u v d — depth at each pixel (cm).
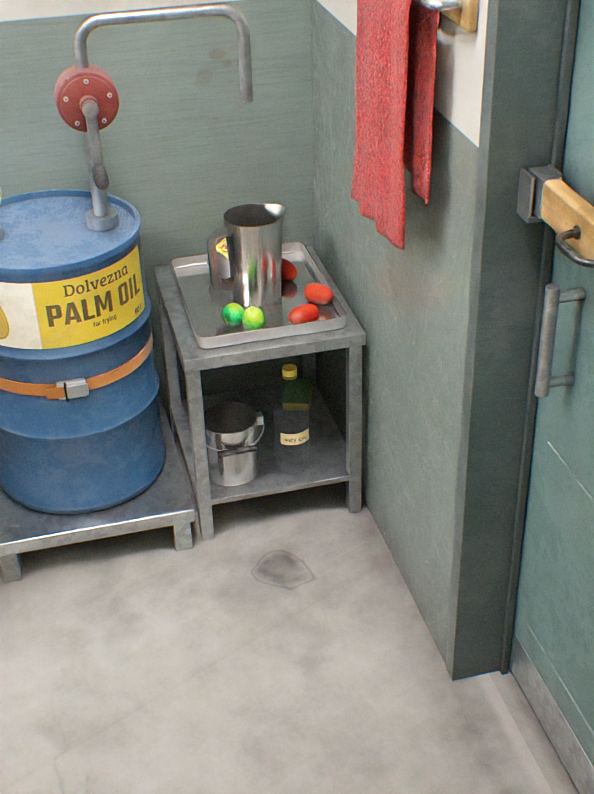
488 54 160.5
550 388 186.6
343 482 282.5
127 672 230.9
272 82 260.0
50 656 235.2
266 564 257.5
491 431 194.7
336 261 266.0
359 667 230.6
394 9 172.6
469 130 173.0
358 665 231.0
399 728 217.2
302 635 238.5
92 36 244.4
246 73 230.0
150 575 255.3
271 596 248.7
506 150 166.7
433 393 210.5
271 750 213.5
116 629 241.3
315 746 214.1
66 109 222.2
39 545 250.0
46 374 234.8
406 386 226.7
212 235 244.2
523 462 198.9
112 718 220.9
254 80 258.6
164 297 260.6
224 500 260.3
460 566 210.2
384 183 190.9
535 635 210.8
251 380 301.6
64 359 232.9
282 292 260.4
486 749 212.5
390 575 253.5
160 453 266.2
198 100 257.8
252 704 223.1
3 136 250.9
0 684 229.0
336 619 242.2
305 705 222.5
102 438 246.6
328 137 255.2
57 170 258.1
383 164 189.4
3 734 218.2
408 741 214.5
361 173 205.7
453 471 206.4
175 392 290.0
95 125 221.6
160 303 275.4
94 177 220.7
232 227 244.7
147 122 257.5
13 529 251.3
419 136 183.1
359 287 249.7
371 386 253.0
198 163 265.8
